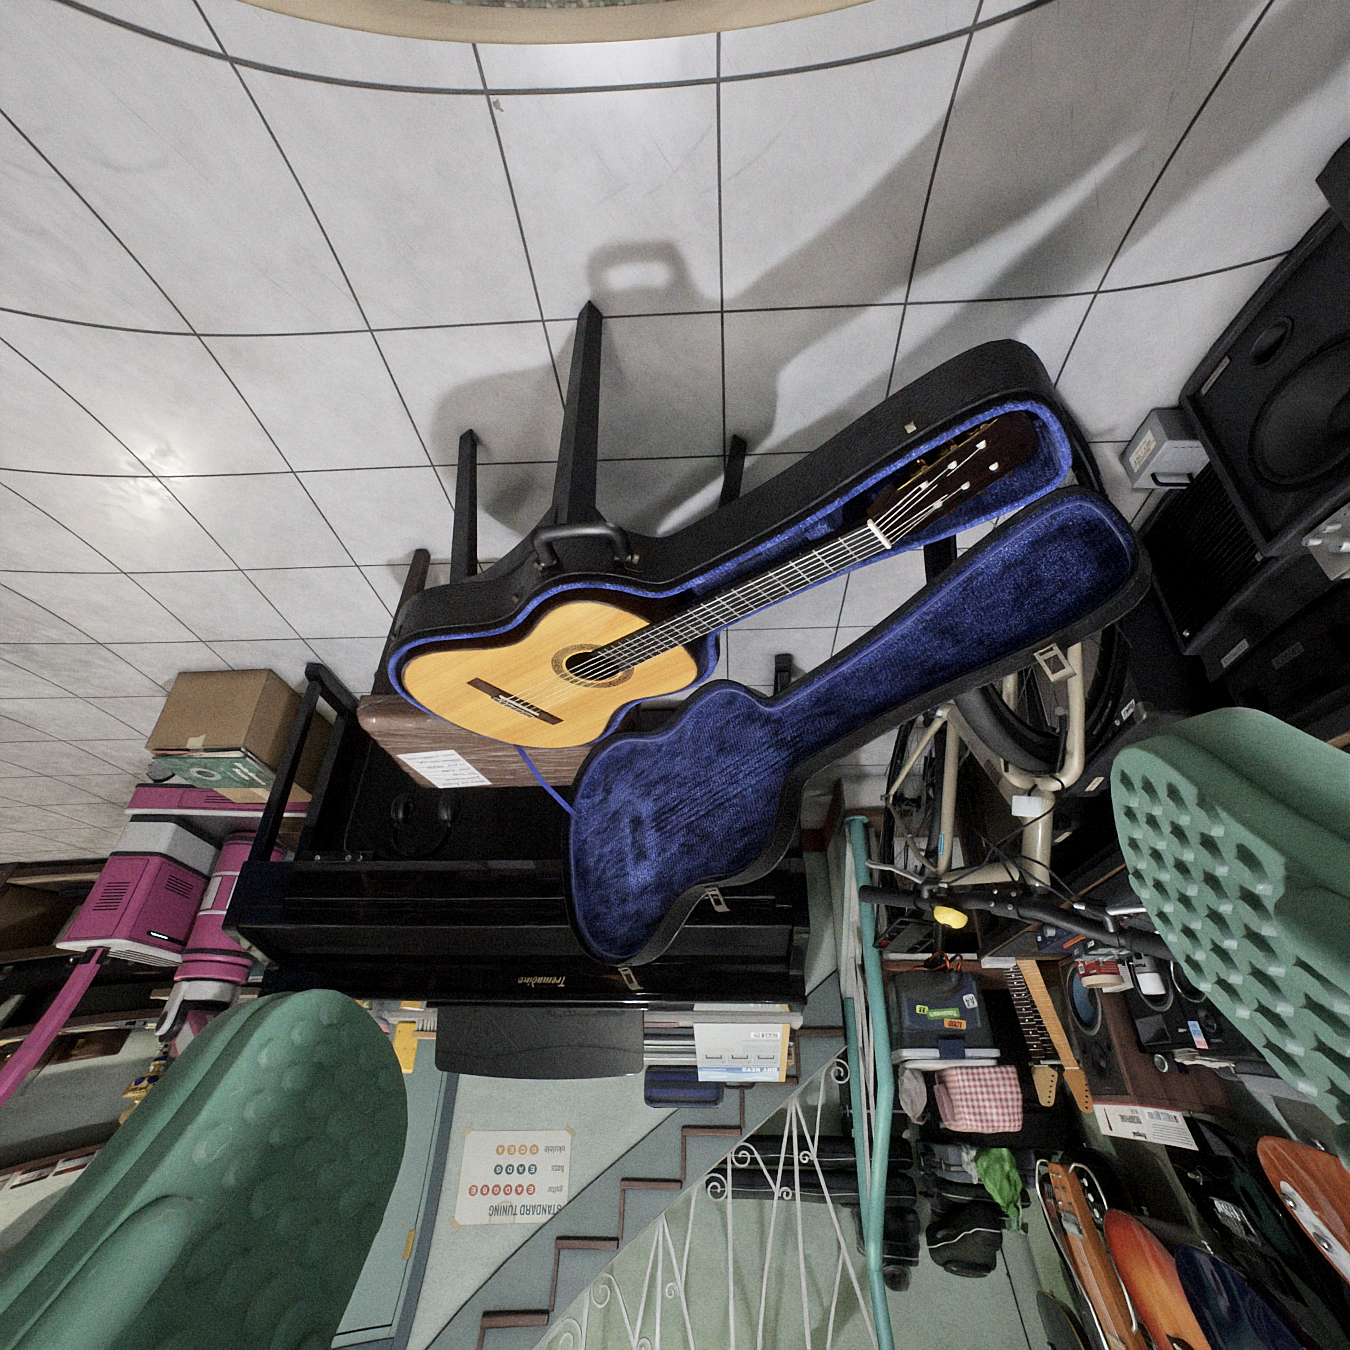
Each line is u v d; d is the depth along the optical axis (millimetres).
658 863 1215
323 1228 74
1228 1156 1749
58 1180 3690
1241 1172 1727
